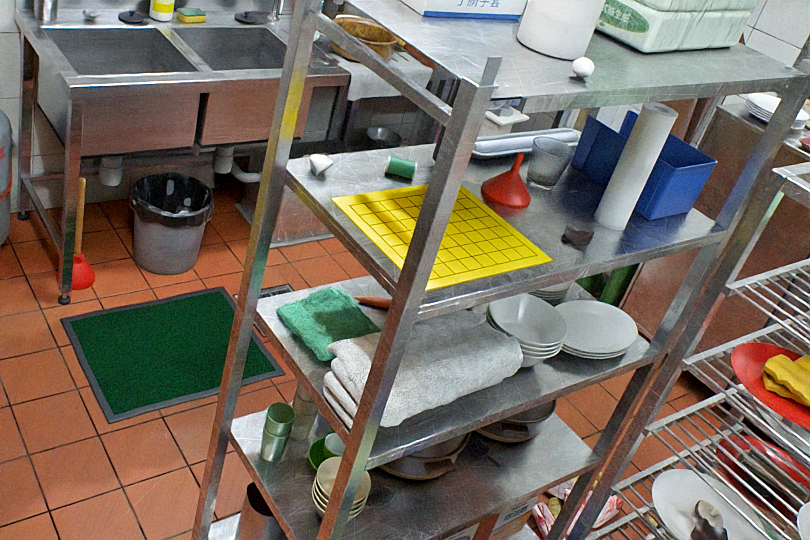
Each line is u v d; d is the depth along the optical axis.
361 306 1.773
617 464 1.511
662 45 1.413
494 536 2.150
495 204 1.574
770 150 1.605
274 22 3.253
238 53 3.191
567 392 1.708
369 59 1.226
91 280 2.955
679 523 1.479
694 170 1.635
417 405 1.431
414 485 1.847
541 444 2.046
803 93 1.545
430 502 1.815
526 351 1.632
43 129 3.113
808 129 2.885
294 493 1.757
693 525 1.483
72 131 2.502
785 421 1.514
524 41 1.294
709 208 2.984
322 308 1.698
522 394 1.639
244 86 2.731
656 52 1.431
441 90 3.302
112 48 2.895
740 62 1.497
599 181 1.745
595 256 1.485
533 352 1.633
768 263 2.827
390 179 1.569
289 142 1.486
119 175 2.931
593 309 1.906
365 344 1.508
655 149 1.503
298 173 1.512
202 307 2.985
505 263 1.394
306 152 3.550
